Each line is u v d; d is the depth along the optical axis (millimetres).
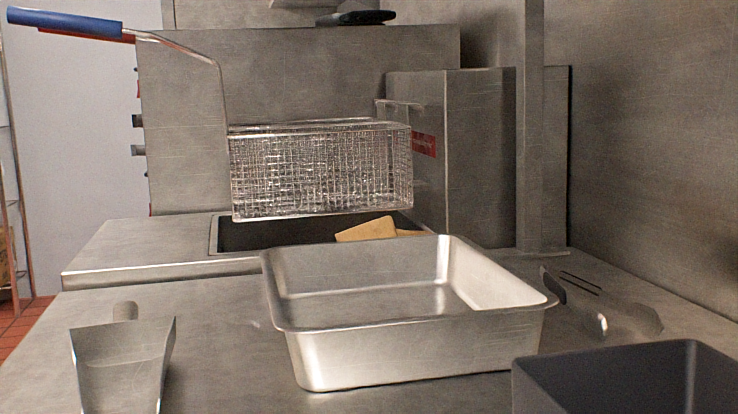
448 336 635
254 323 816
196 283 988
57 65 3856
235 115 1423
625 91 949
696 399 433
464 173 1086
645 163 915
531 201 1051
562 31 1111
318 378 621
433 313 824
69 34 1198
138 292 956
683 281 856
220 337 776
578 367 421
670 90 855
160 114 1394
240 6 3314
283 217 1086
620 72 958
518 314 644
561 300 830
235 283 980
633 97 932
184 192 1428
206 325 816
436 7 1743
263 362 702
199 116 1409
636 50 918
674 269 872
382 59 1463
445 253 935
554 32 1138
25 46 3810
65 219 3998
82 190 3989
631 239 960
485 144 1085
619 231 988
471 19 1507
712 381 417
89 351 697
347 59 1448
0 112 3840
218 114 1416
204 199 1439
